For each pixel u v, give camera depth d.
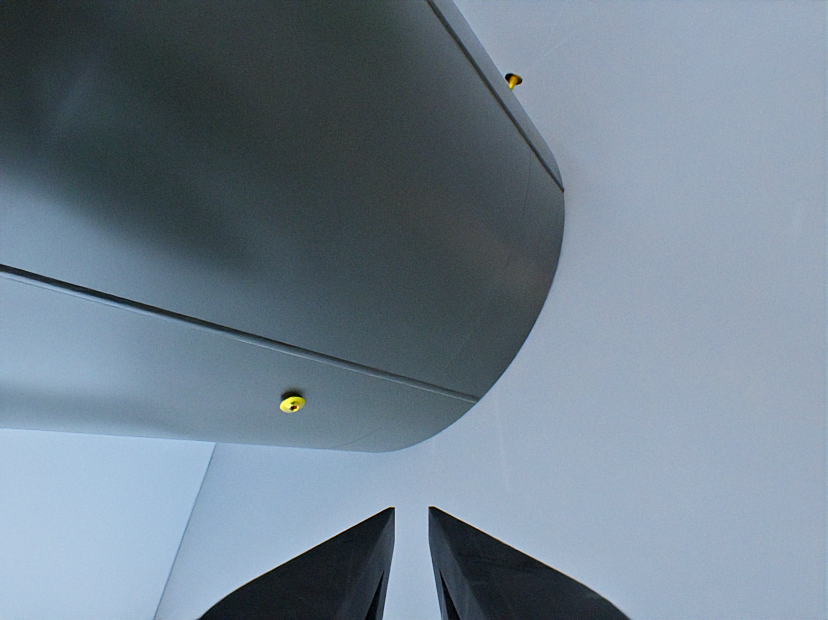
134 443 0.421
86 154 0.118
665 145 0.236
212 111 0.130
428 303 0.201
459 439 0.258
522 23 0.360
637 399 0.201
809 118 0.194
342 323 0.183
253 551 0.354
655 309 0.209
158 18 0.117
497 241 0.216
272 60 0.136
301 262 0.161
